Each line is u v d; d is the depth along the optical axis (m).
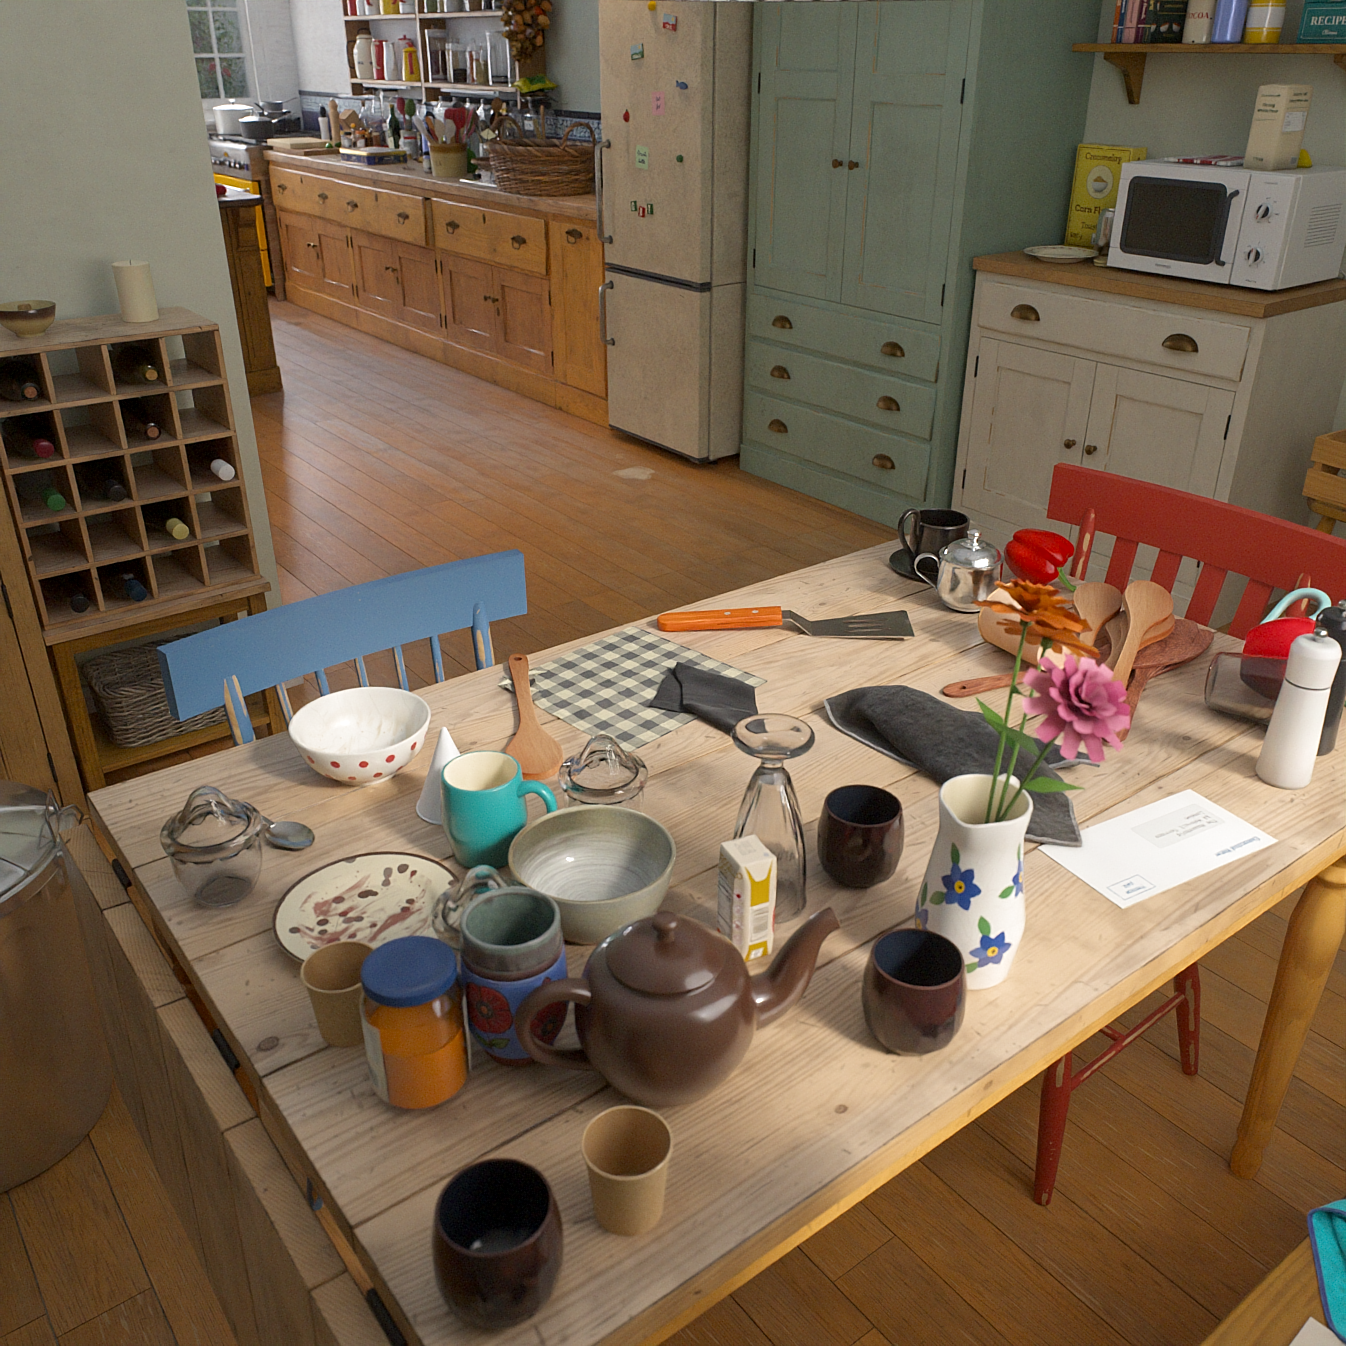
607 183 4.628
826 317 4.110
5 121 2.333
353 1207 0.846
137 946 1.143
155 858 1.207
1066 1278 1.633
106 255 2.521
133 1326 1.571
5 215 2.388
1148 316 3.226
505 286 5.581
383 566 3.839
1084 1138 1.841
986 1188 1.761
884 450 4.067
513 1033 0.923
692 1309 0.926
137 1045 1.216
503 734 1.423
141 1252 1.667
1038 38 3.499
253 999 1.030
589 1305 0.781
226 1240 1.063
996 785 1.024
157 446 2.441
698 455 4.652
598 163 4.553
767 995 0.946
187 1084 1.022
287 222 7.394
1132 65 3.522
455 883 1.140
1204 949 1.300
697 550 3.961
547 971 0.916
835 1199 0.879
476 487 4.517
